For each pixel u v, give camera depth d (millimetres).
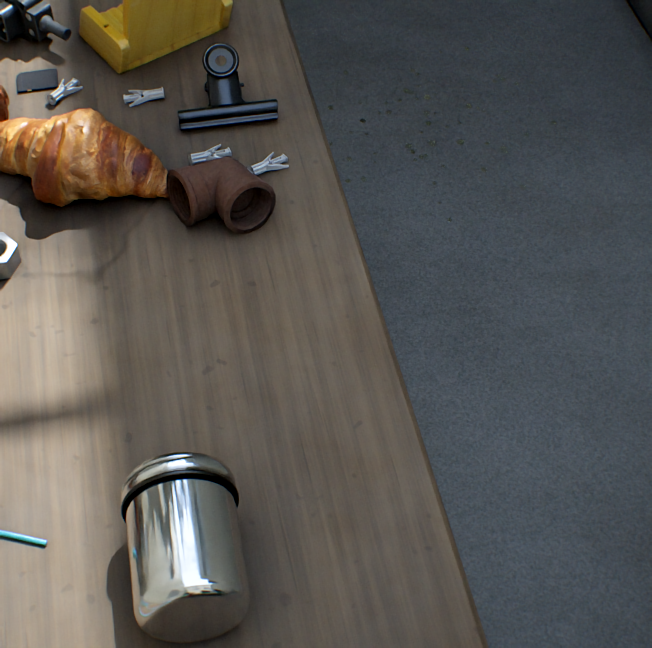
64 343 876
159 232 945
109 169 941
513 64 2408
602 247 2090
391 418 829
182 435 823
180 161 996
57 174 933
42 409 839
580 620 1651
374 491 792
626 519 1750
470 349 1953
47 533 777
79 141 938
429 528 774
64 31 1070
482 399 1890
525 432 1849
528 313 1999
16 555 767
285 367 858
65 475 804
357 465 805
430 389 1904
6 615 741
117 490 796
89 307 897
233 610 701
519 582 1689
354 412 832
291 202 963
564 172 2210
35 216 959
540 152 2245
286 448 815
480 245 2098
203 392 846
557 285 2036
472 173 2213
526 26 2485
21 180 985
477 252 2088
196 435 823
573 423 1858
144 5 1020
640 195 2168
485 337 1968
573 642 1631
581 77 2379
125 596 748
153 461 732
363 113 2324
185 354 867
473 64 2411
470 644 723
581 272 2054
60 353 870
